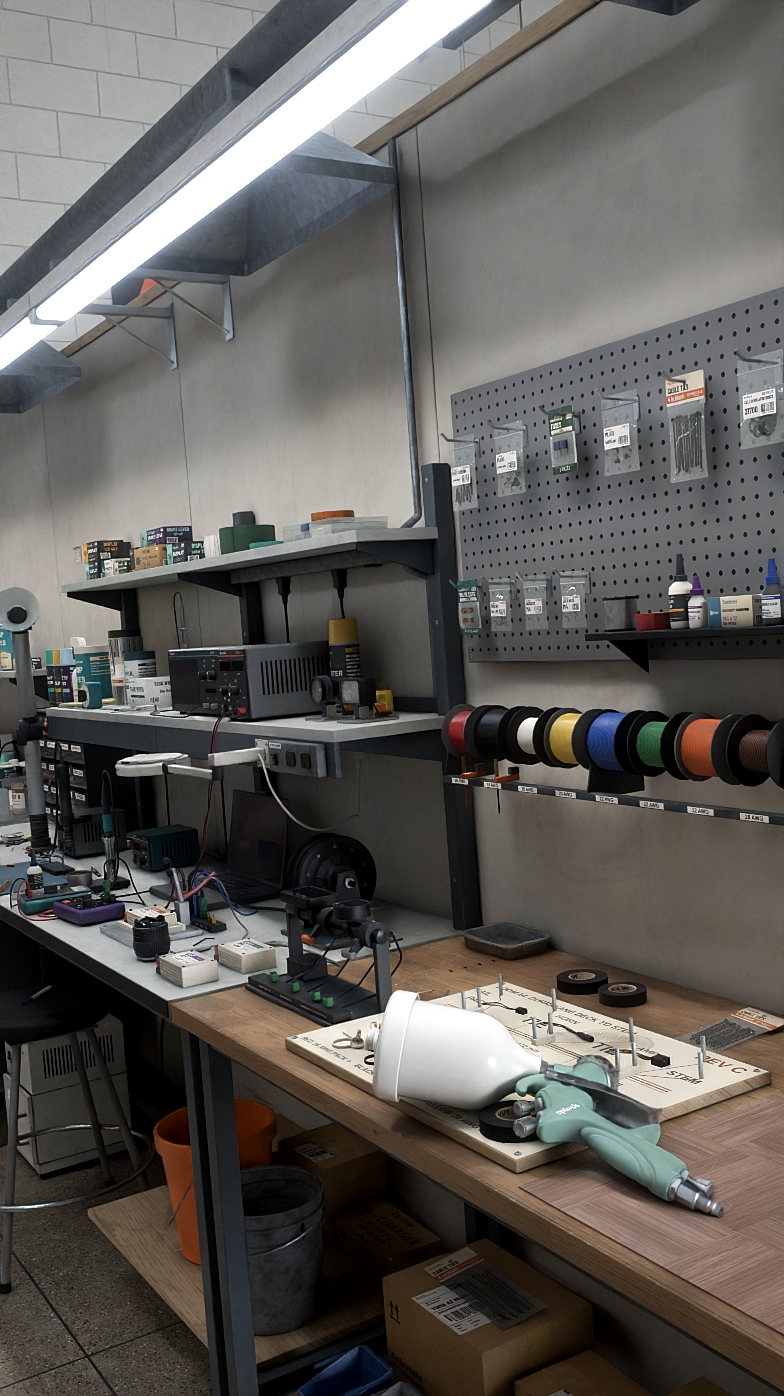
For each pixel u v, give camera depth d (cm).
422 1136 154.4
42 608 478.1
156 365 363.8
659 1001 199.0
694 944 203.4
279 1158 291.0
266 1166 262.9
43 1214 345.3
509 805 241.6
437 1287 227.0
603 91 201.7
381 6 173.1
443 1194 275.9
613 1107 150.2
